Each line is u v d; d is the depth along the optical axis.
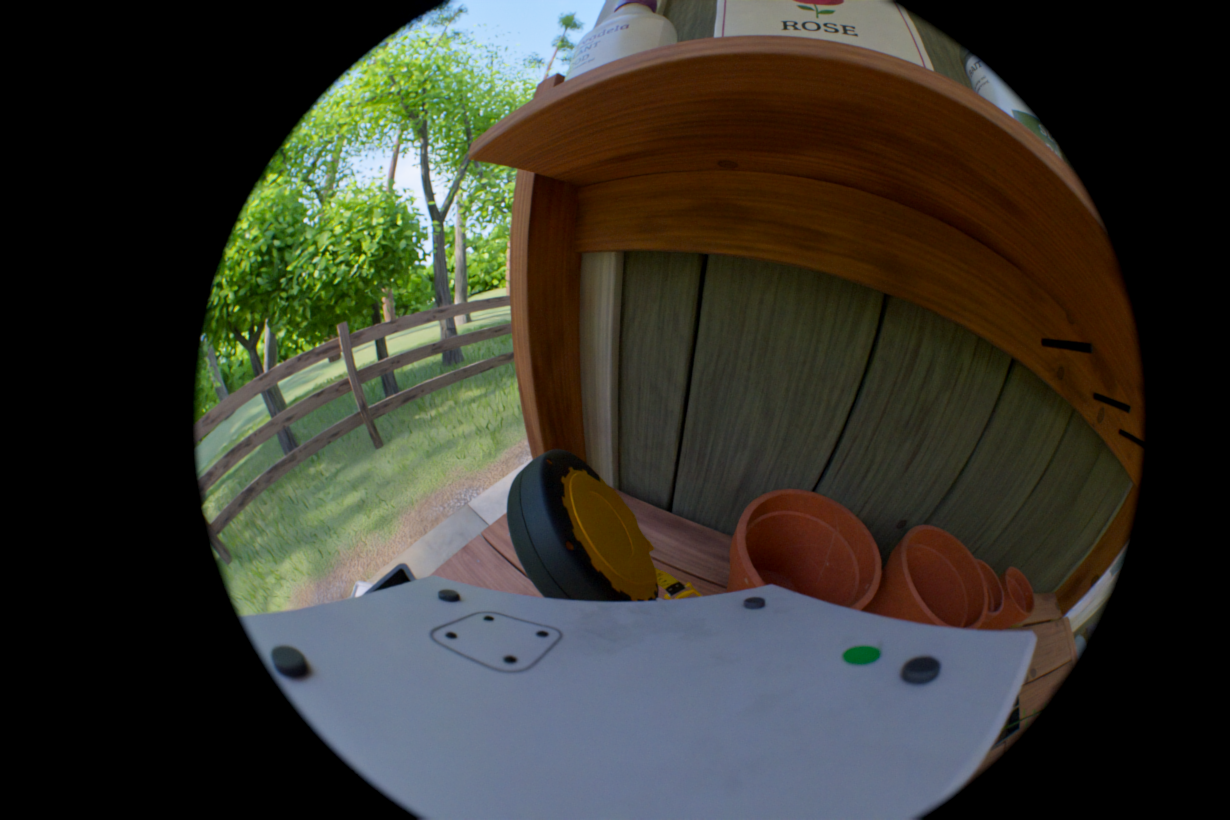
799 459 0.309
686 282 0.279
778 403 0.293
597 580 0.101
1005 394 0.143
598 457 0.438
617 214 0.231
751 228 0.191
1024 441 0.135
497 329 2.615
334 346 0.934
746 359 0.289
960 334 0.161
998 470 0.169
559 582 0.095
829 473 0.298
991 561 0.191
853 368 0.239
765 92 0.059
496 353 4.012
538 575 0.096
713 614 0.056
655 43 0.060
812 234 0.171
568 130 0.106
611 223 0.238
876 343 0.224
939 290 0.134
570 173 0.188
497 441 1.859
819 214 0.159
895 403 0.228
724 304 0.273
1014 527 0.157
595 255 0.287
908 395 0.218
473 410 2.222
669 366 0.335
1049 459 0.104
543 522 0.103
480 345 4.346
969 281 0.113
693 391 0.335
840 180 0.132
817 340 0.246
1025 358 0.095
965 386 0.175
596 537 0.127
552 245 0.243
